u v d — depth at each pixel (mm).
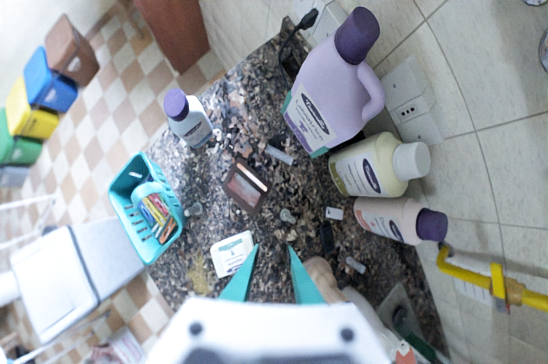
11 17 517
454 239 291
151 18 763
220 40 1004
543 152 95
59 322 451
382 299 470
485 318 256
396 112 275
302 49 425
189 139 353
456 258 302
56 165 1138
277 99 454
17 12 539
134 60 1261
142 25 1276
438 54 182
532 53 76
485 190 192
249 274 126
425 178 309
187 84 1308
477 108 163
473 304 285
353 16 169
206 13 927
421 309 489
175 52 1082
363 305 369
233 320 58
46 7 710
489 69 128
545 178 98
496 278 155
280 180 447
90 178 1186
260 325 56
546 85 73
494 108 140
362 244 467
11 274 932
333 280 341
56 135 1145
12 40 602
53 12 779
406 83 228
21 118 766
